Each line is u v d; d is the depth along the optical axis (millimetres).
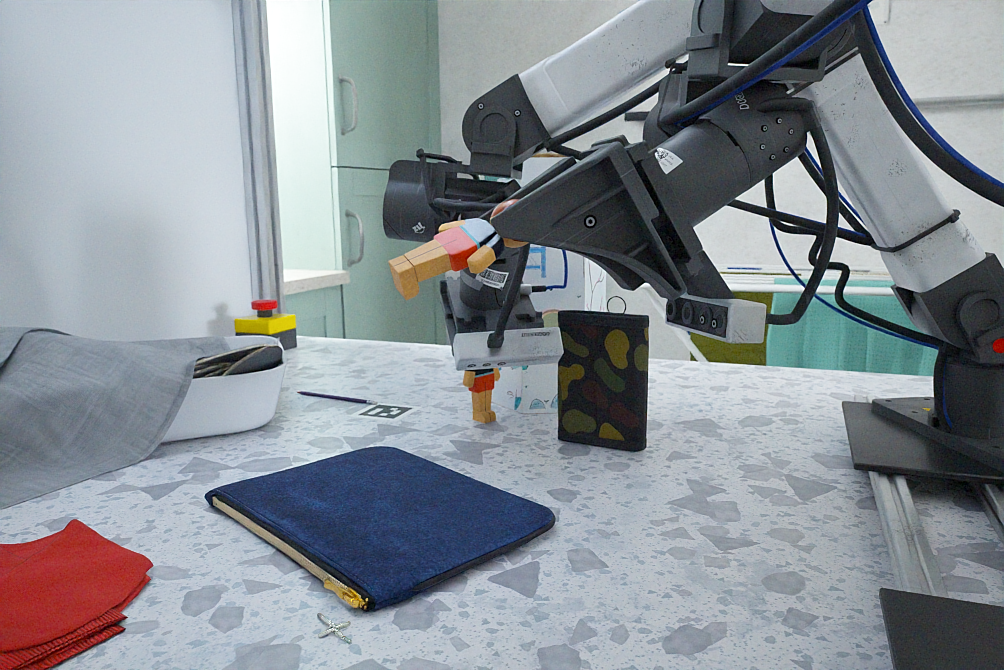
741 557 492
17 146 900
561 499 590
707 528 535
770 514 558
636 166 469
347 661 385
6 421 659
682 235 456
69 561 475
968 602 385
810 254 674
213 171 1202
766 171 482
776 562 484
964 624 365
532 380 819
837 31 456
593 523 546
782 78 474
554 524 545
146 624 421
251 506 551
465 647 396
